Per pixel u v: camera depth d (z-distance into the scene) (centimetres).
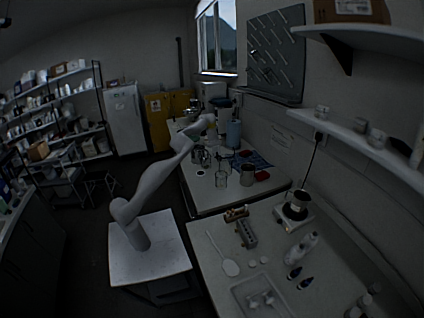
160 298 89.4
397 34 12.4
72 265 107.7
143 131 287.0
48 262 78.8
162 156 312.1
